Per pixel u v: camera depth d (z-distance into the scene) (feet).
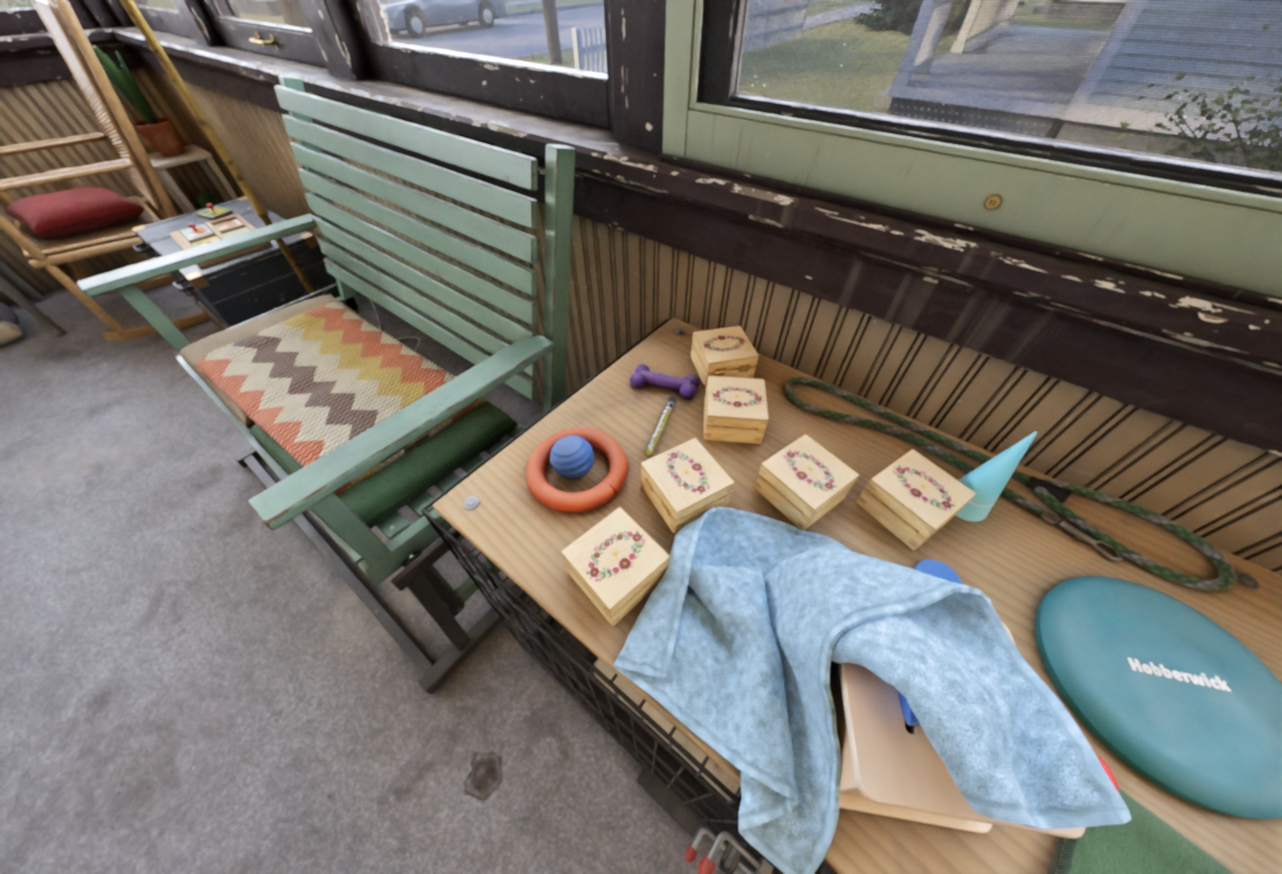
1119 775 1.264
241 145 6.560
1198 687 1.341
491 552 1.750
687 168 2.220
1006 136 1.513
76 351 6.242
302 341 3.688
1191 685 1.345
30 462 4.892
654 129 2.340
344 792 2.950
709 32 1.879
